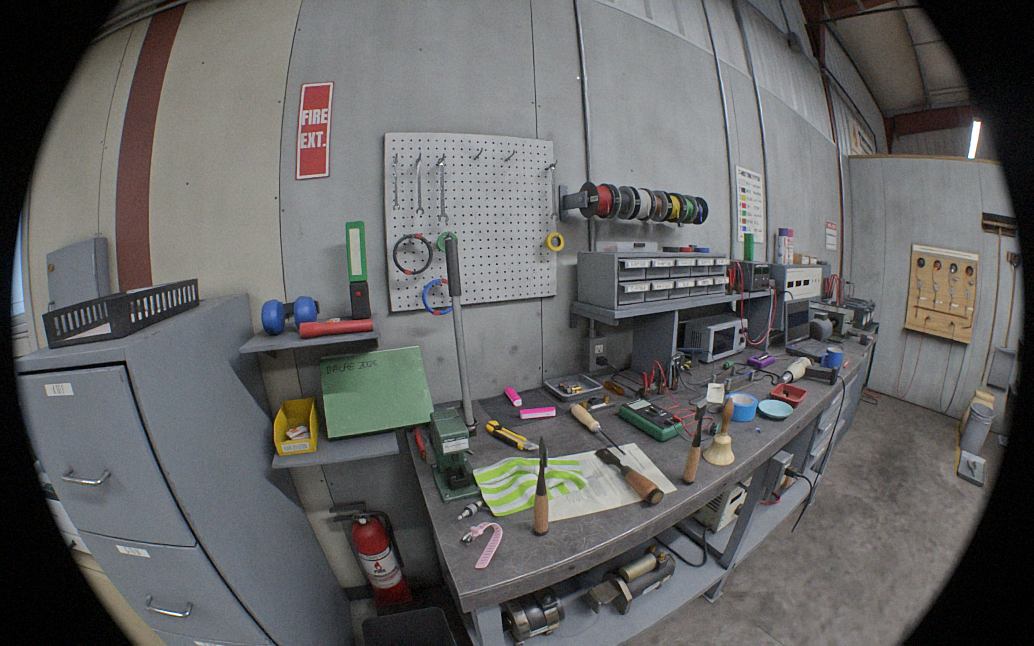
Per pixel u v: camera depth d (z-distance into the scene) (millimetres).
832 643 543
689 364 1329
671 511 595
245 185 761
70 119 344
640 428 905
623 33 1141
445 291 1039
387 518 1009
